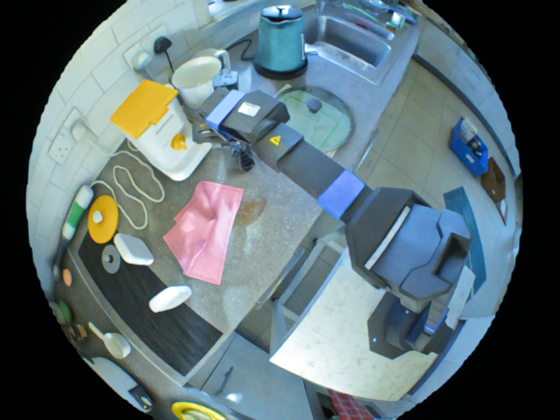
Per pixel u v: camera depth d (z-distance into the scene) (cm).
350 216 20.5
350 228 19.8
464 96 176.0
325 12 78.8
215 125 25.9
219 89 28.3
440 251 14.9
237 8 53.3
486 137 170.3
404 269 16.5
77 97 30.9
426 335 26.3
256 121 24.8
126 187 52.3
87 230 48.6
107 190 52.1
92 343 37.4
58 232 43.3
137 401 24.4
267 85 61.1
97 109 40.7
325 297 45.0
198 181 52.5
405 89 179.2
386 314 42.5
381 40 72.3
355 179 21.8
